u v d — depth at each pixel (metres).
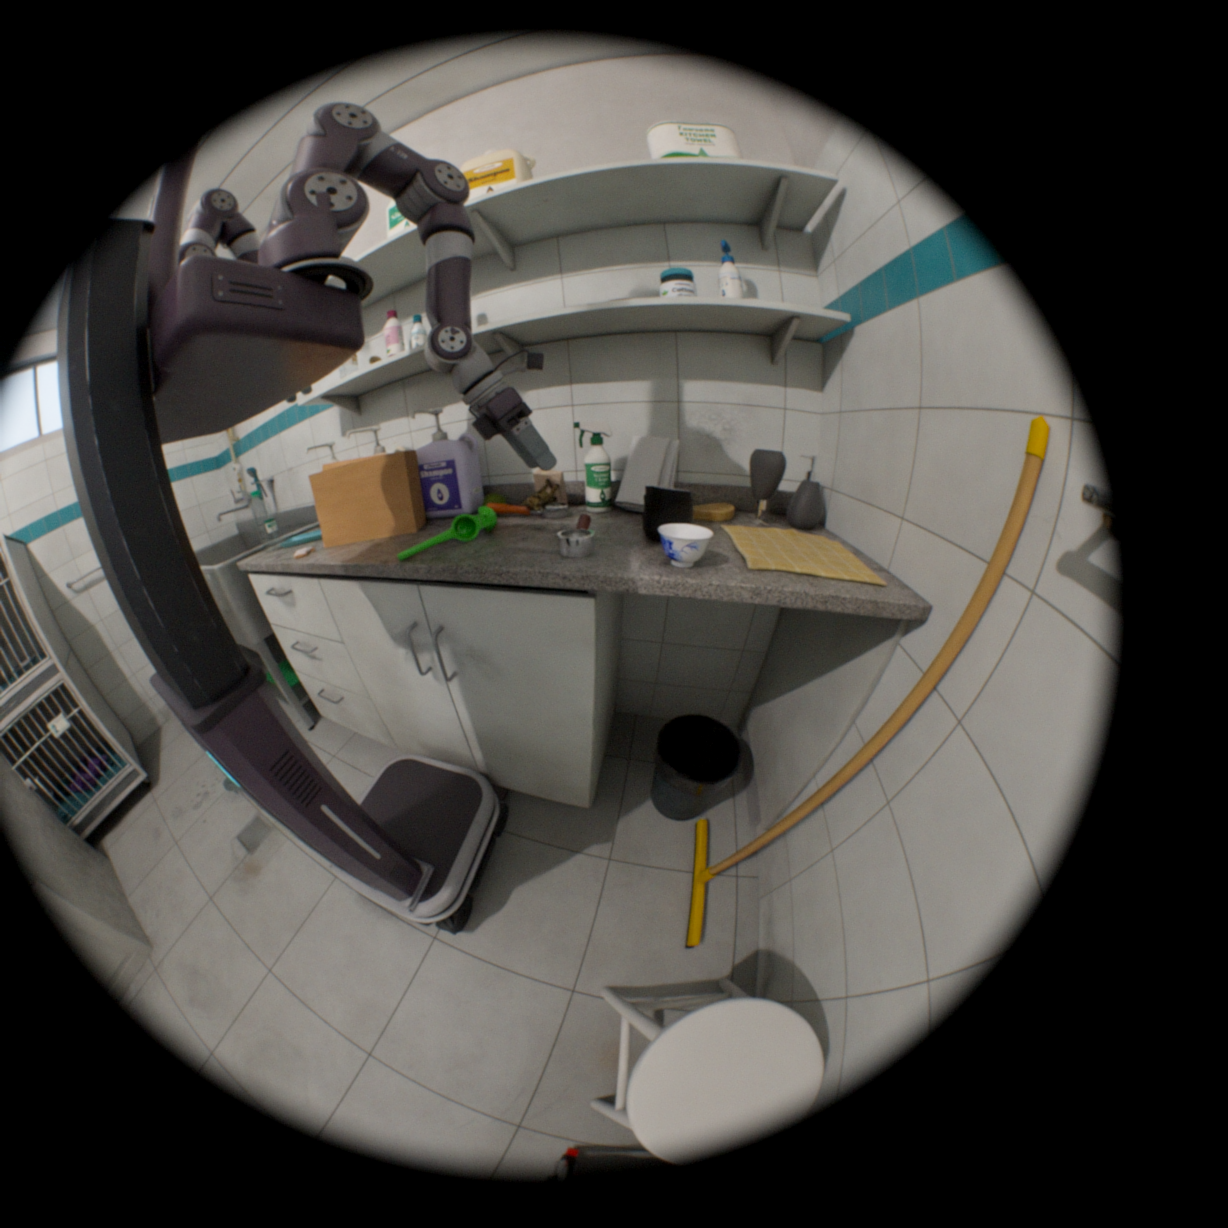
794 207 0.275
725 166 0.227
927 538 0.300
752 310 0.439
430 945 0.579
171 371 0.142
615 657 1.000
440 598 0.622
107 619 0.931
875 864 0.272
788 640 0.813
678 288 0.484
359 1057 0.258
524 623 0.582
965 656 0.217
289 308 0.176
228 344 0.156
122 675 1.013
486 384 0.375
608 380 0.763
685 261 0.521
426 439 1.021
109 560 0.143
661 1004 0.344
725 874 0.683
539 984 0.491
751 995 0.361
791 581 0.393
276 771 0.298
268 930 0.514
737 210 0.356
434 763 0.902
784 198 0.260
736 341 0.595
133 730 1.039
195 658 0.224
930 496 0.283
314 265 0.169
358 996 0.415
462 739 0.867
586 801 0.833
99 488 0.119
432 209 0.232
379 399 0.991
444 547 0.655
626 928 0.606
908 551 0.348
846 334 0.396
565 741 0.715
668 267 0.545
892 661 0.378
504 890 0.735
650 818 0.900
